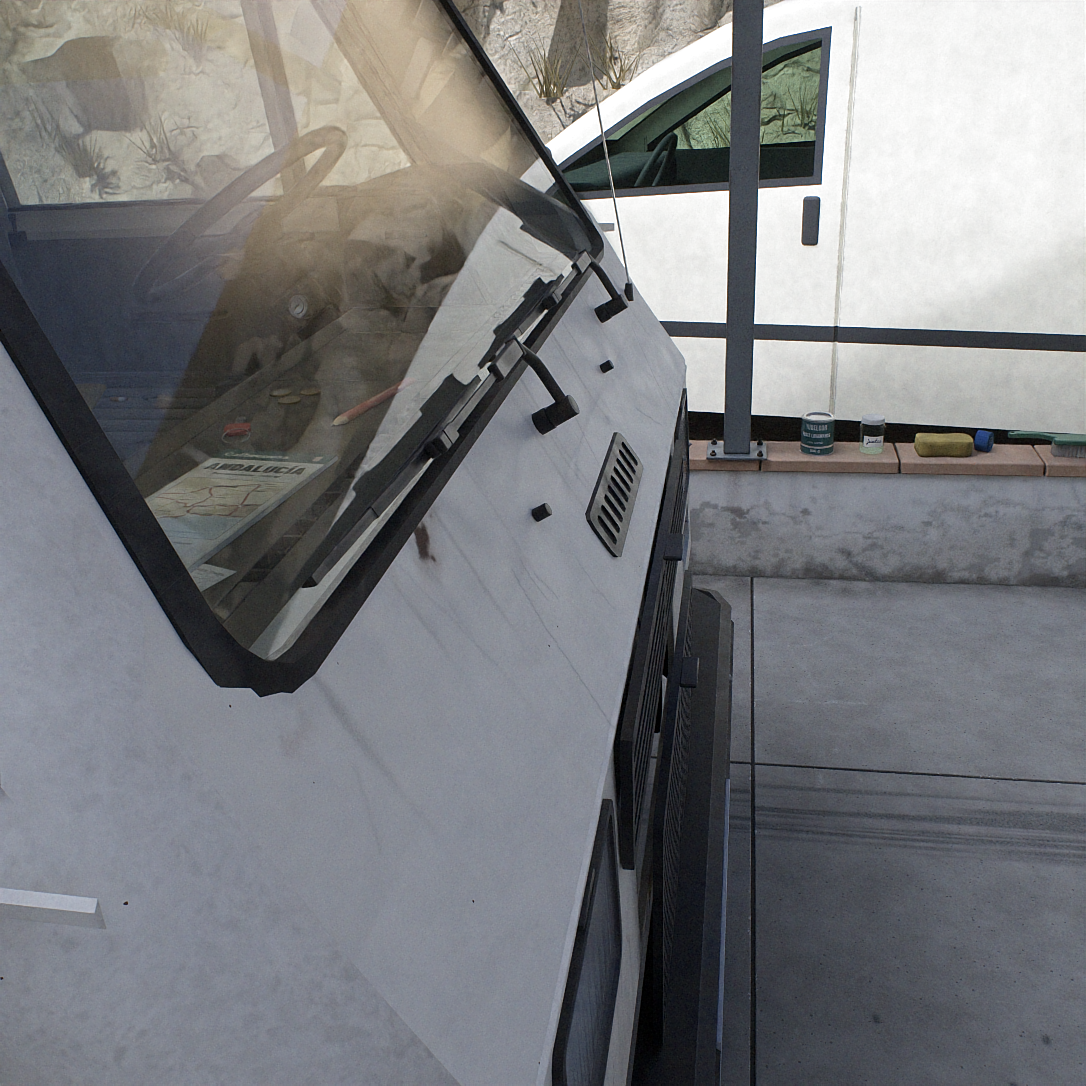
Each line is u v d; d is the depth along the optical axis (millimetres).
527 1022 643
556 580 1014
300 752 589
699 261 3954
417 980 583
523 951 676
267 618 700
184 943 487
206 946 493
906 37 3514
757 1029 1853
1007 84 3446
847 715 2708
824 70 3620
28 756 463
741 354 3166
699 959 1370
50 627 495
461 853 675
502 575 921
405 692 707
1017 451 3221
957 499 3218
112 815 478
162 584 550
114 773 482
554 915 726
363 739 644
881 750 2567
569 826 803
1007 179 3519
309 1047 513
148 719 507
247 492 897
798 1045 1818
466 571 865
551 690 891
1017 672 2849
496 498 985
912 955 1985
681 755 1491
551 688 893
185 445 1037
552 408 1159
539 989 670
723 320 4008
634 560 1227
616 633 1072
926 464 3179
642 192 3931
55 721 477
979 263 3639
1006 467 3140
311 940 534
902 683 2830
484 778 740
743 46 2829
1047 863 2186
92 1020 468
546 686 887
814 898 2133
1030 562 3257
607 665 1013
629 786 973
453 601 823
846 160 3678
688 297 4020
